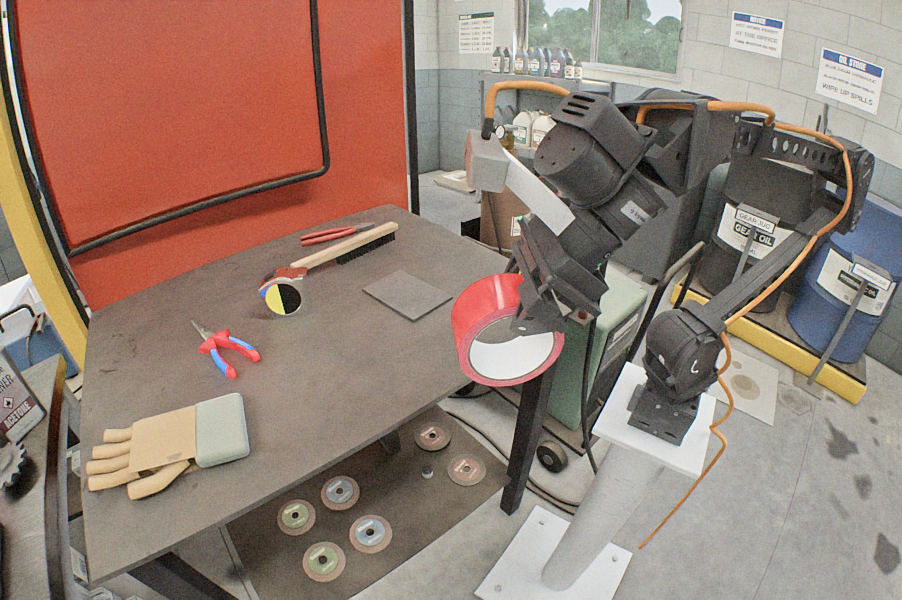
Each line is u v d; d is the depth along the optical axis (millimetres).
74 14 431
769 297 1817
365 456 1151
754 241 1715
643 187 278
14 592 229
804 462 1199
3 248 1832
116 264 767
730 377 1671
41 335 717
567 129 272
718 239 1953
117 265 770
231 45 694
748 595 825
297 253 906
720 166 2225
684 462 467
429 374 573
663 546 1043
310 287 776
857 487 1018
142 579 335
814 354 1566
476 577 1021
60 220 624
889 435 1176
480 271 823
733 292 438
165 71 632
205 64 681
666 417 483
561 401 1298
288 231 1075
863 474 1058
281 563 841
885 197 1362
